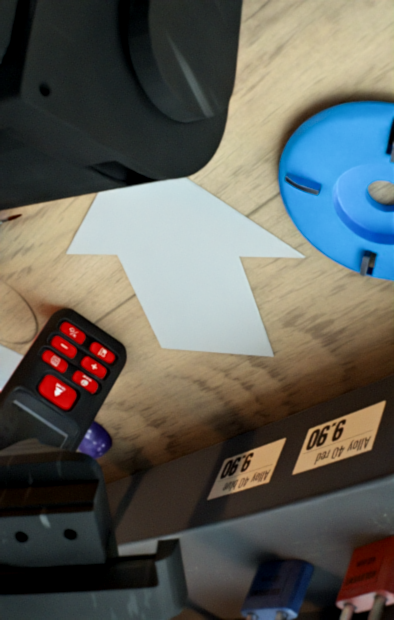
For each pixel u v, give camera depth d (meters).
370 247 0.335
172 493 0.511
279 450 0.439
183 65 0.172
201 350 0.448
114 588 0.180
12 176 0.189
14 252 0.454
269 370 0.439
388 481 0.346
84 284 0.449
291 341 0.415
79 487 0.191
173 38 0.169
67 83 0.155
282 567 0.436
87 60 0.160
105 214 0.400
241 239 0.376
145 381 0.495
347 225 0.333
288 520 0.405
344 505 0.374
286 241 0.367
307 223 0.341
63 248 0.434
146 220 0.392
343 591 0.381
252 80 0.312
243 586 0.491
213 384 0.469
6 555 0.185
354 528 0.387
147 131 0.176
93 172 0.180
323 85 0.301
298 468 0.410
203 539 0.461
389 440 0.362
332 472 0.382
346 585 0.382
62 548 0.184
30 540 0.184
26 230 0.435
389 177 0.313
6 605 0.182
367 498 0.363
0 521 0.183
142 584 0.181
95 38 0.163
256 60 0.305
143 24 0.163
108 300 0.451
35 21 0.148
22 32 0.148
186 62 0.173
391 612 0.419
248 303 0.405
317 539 0.409
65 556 0.185
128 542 0.512
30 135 0.161
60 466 0.194
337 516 0.384
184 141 0.188
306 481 0.396
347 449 0.385
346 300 0.379
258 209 0.360
